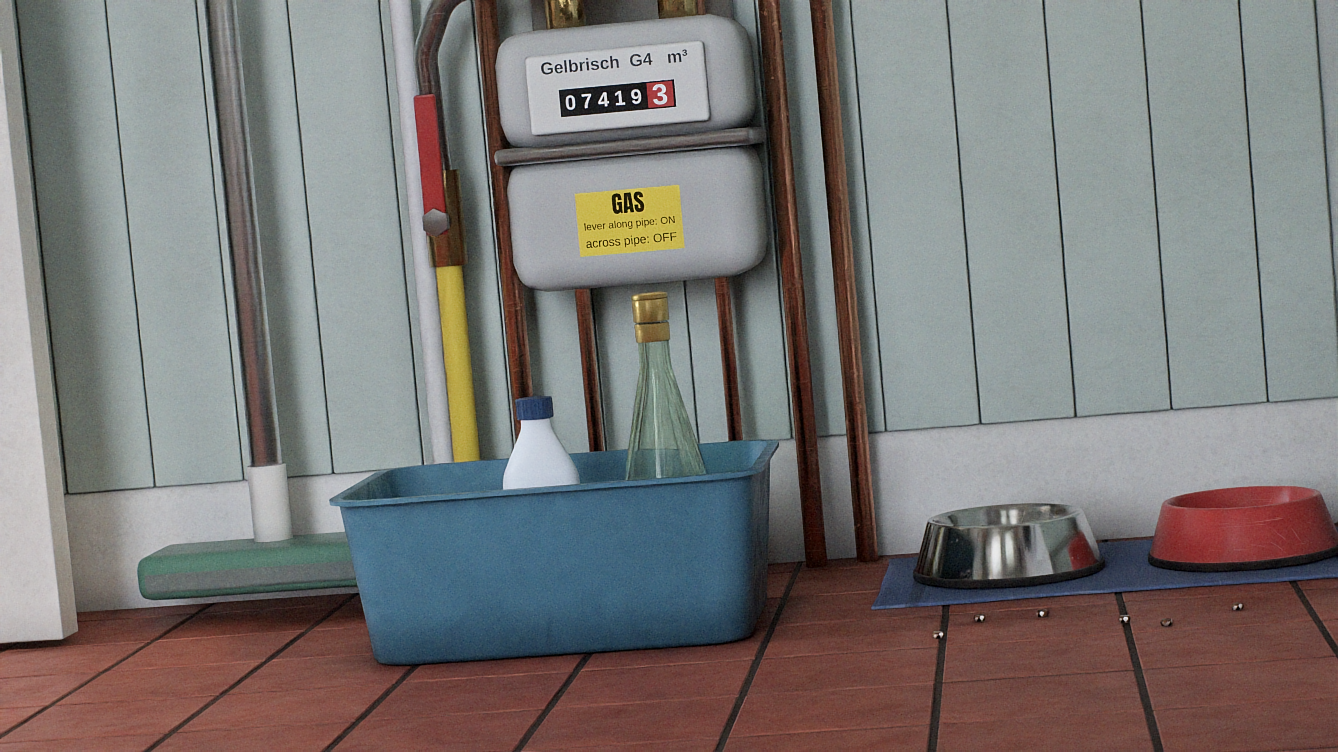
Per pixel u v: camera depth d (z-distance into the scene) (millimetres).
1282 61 2809
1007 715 2070
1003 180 2850
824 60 2812
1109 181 2838
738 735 2084
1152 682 2141
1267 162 2820
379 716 2279
